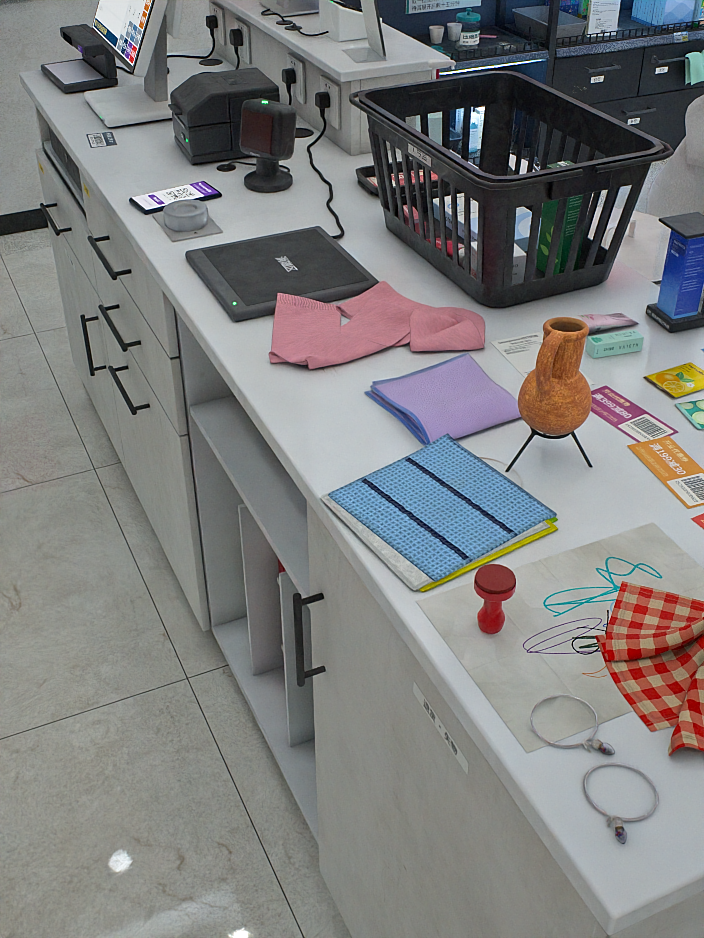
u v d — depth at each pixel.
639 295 1.602
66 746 2.037
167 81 2.272
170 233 1.780
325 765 1.505
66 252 2.598
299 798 1.822
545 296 1.589
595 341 1.446
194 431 1.869
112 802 1.934
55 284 3.618
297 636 1.314
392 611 1.070
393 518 1.161
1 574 2.434
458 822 1.060
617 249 1.600
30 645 2.253
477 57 3.915
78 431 2.901
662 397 1.372
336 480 1.231
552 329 1.153
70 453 2.818
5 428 2.915
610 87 4.231
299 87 2.210
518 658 1.004
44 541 2.528
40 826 1.892
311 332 1.507
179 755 2.019
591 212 1.658
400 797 1.217
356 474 1.240
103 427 2.916
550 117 1.712
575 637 1.026
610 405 1.356
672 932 0.901
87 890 1.790
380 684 1.179
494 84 1.795
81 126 2.235
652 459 1.260
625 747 0.919
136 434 2.309
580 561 1.115
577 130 1.657
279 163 2.051
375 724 1.234
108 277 2.134
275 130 1.865
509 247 1.489
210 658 2.222
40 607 2.346
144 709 2.111
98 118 2.276
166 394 1.885
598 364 1.439
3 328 3.371
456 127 4.303
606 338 1.452
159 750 2.029
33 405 3.007
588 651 1.011
